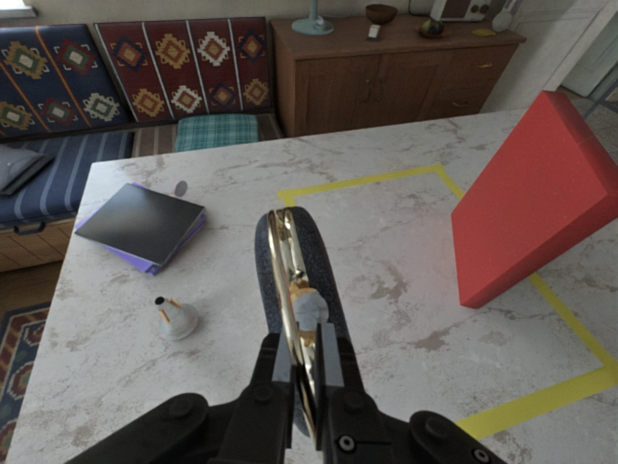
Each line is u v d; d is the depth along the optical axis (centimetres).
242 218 68.6
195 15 132.7
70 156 129.2
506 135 97.1
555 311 56.5
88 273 57.6
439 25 133.9
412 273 60.7
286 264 16.9
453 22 152.0
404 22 148.4
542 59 187.0
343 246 64.5
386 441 5.8
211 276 58.3
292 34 129.8
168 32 122.9
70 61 120.0
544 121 44.0
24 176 115.9
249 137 131.9
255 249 18.5
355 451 5.6
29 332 118.6
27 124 131.7
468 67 145.4
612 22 250.9
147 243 58.4
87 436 41.1
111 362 47.4
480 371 48.8
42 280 134.2
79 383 45.2
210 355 48.7
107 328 50.8
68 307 53.0
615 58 254.1
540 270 62.5
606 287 60.5
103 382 45.5
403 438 6.5
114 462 5.1
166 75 133.3
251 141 130.2
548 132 42.5
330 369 8.1
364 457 5.5
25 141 136.9
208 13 133.5
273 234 10.3
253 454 5.4
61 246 128.8
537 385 47.8
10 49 112.0
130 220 61.9
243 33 130.6
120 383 45.5
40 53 115.4
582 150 35.7
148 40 122.3
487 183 57.2
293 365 8.2
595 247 67.3
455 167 84.7
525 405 45.8
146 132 144.1
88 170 123.9
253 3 135.5
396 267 61.5
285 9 141.1
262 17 132.2
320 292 17.3
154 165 79.7
